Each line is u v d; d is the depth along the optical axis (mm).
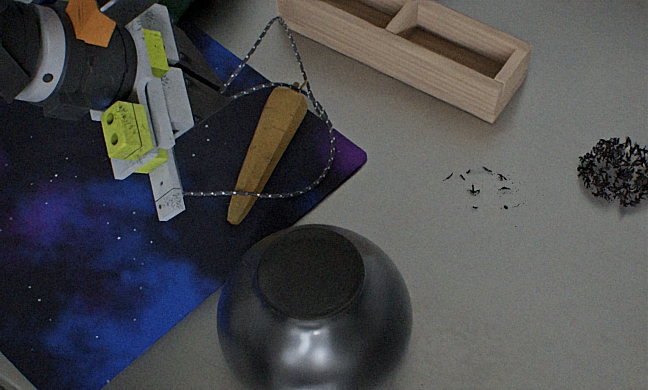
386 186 737
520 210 727
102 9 544
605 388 651
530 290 691
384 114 775
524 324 676
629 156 747
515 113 777
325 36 803
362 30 770
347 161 746
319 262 614
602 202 732
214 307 680
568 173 746
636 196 728
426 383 652
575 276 697
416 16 793
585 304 685
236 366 625
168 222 714
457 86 757
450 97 772
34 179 733
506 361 661
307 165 744
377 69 797
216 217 717
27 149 748
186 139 755
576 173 746
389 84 791
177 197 610
